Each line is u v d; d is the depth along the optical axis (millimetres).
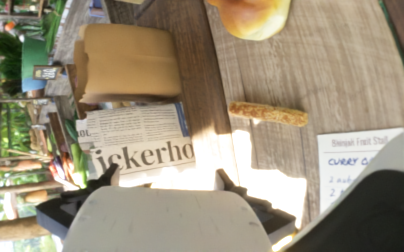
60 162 1677
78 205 156
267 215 147
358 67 157
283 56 215
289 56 210
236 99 267
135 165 281
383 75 140
